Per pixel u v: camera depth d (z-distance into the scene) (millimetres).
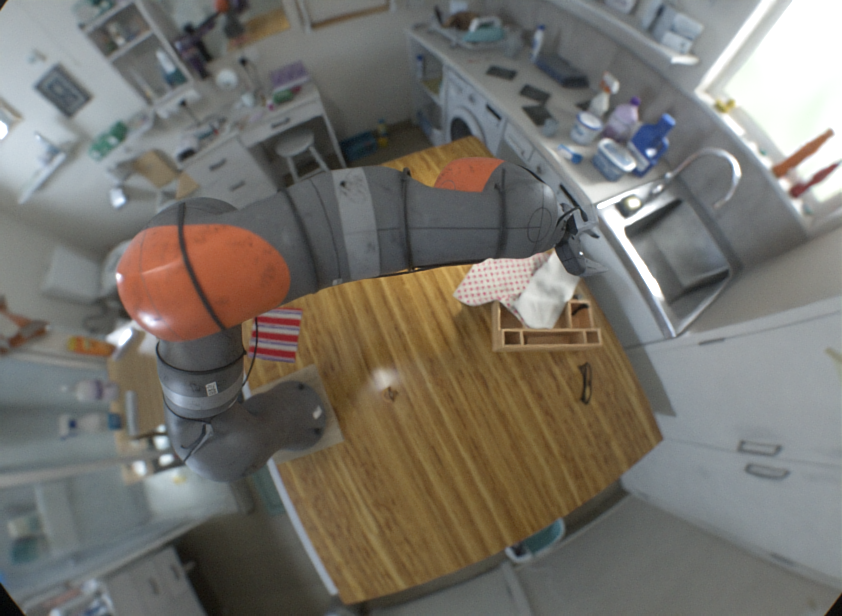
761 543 386
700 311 707
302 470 732
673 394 758
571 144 938
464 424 774
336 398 806
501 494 699
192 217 198
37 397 657
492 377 817
